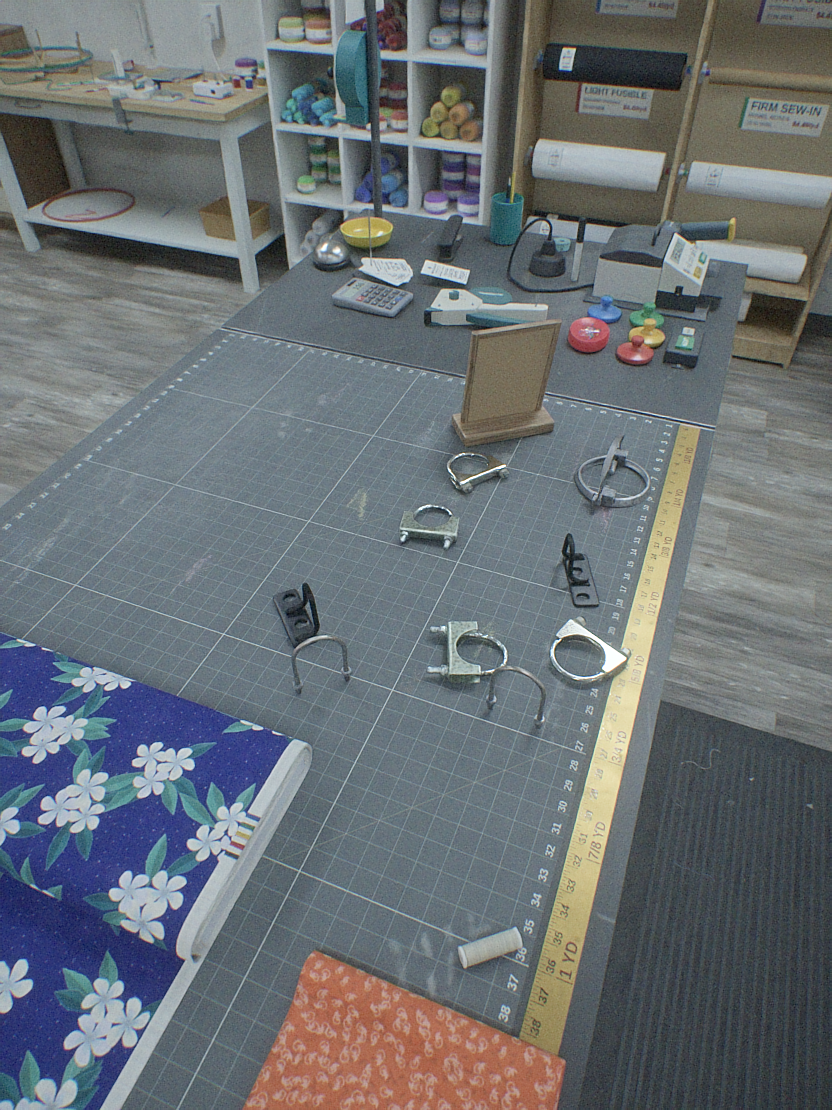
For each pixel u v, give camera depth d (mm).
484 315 1507
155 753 770
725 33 2800
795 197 2835
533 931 696
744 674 2041
